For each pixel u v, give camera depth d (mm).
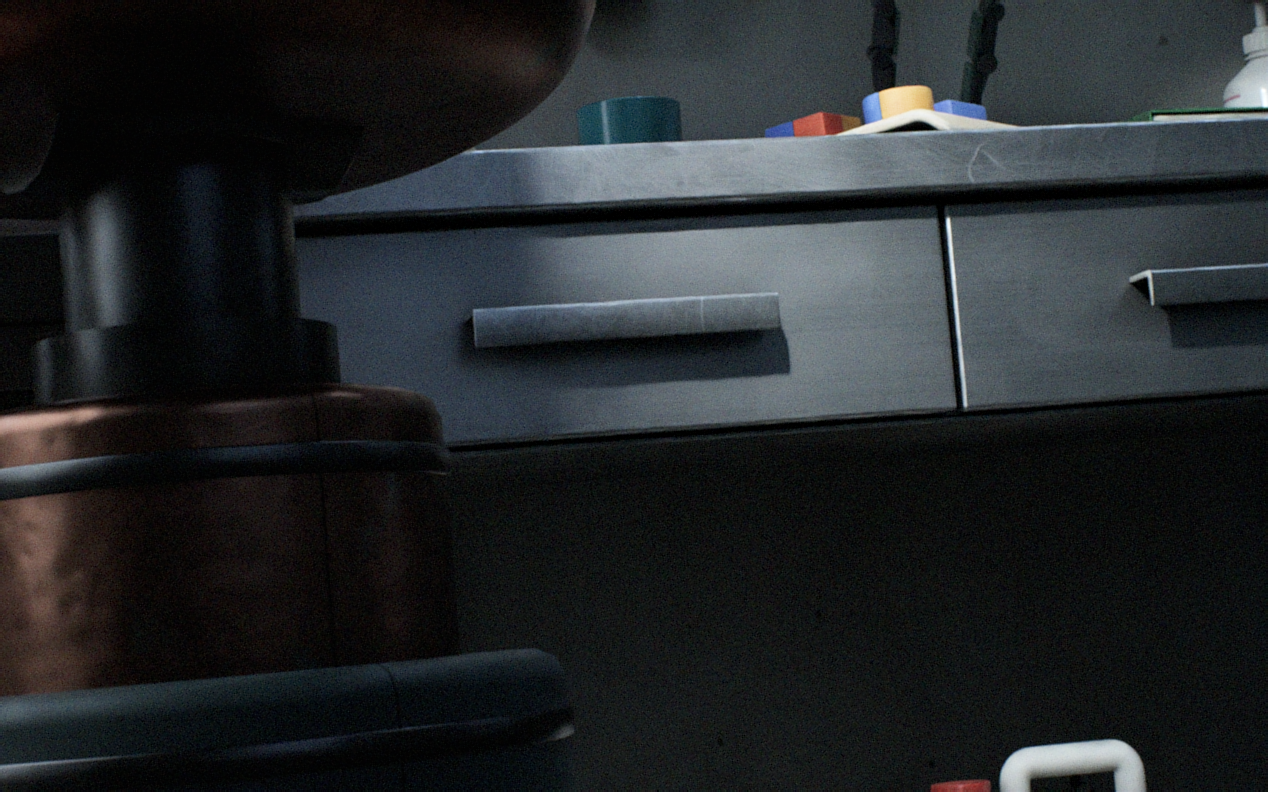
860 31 2193
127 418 971
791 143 1682
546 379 1654
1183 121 1748
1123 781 1932
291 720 927
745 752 2108
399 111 1074
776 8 2178
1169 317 1757
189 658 963
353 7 964
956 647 2158
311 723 930
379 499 1007
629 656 2094
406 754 944
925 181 1700
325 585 984
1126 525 2203
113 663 964
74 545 971
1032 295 1736
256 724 923
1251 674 2216
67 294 1056
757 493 2132
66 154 1022
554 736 1018
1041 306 1737
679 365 1675
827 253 1706
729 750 2105
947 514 2168
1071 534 2191
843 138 1690
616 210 1670
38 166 1024
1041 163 1720
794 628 2128
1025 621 2174
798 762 2117
